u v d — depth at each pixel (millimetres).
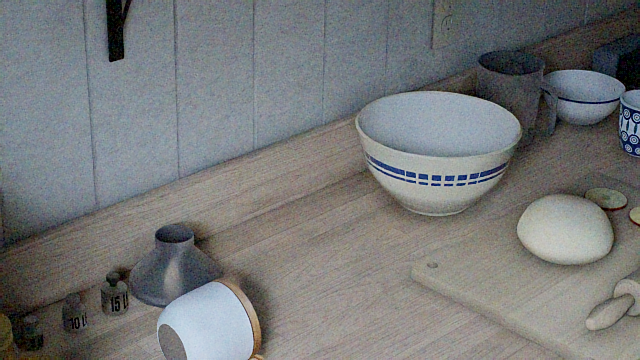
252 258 1727
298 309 1613
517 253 1715
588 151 2067
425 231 1808
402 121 1950
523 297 1613
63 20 1498
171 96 1665
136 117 1633
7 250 1534
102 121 1595
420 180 1767
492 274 1663
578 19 2325
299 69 1826
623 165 2021
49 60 1503
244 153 1804
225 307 1435
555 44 2255
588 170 2002
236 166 1768
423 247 1765
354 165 1958
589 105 2104
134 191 1676
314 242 1772
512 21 2172
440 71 2073
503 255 1710
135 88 1615
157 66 1629
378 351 1531
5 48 1453
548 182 1960
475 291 1624
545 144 2088
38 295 1588
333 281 1677
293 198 1880
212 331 1417
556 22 2274
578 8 2312
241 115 1772
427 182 1766
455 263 1687
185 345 1415
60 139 1556
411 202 1822
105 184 1635
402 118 1949
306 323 1583
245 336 1441
